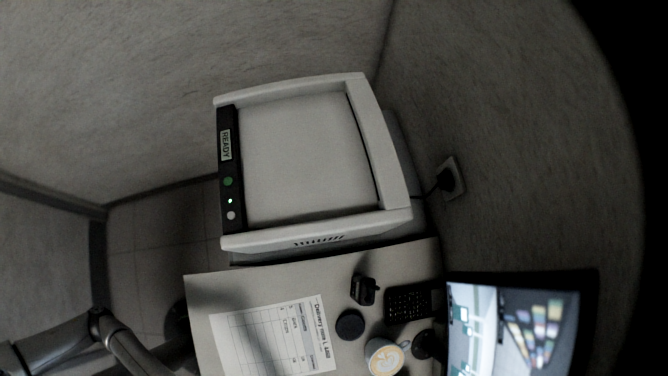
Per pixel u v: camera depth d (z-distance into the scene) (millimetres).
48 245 952
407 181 594
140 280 1421
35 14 144
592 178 74
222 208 446
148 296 1393
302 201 449
